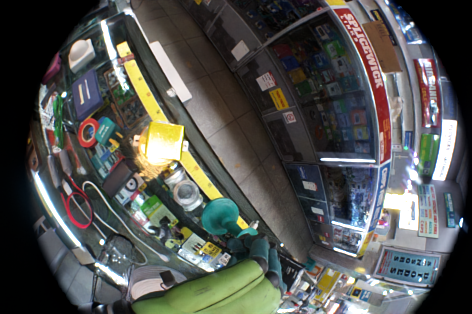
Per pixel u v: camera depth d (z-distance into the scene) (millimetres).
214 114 1263
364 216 1201
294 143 1424
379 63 426
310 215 2094
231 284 55
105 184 128
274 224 1862
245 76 1242
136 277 160
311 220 2256
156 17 631
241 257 140
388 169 781
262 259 75
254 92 1331
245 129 1484
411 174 615
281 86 1071
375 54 377
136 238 198
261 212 1692
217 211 298
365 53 407
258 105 1430
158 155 178
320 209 1782
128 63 157
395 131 4148
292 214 2111
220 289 51
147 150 167
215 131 1284
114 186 138
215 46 1089
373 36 308
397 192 819
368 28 286
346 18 300
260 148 1622
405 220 3061
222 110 1309
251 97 1397
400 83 2500
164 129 180
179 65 982
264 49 861
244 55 1005
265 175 1691
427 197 2389
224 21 774
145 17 545
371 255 1641
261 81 1168
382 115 590
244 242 117
